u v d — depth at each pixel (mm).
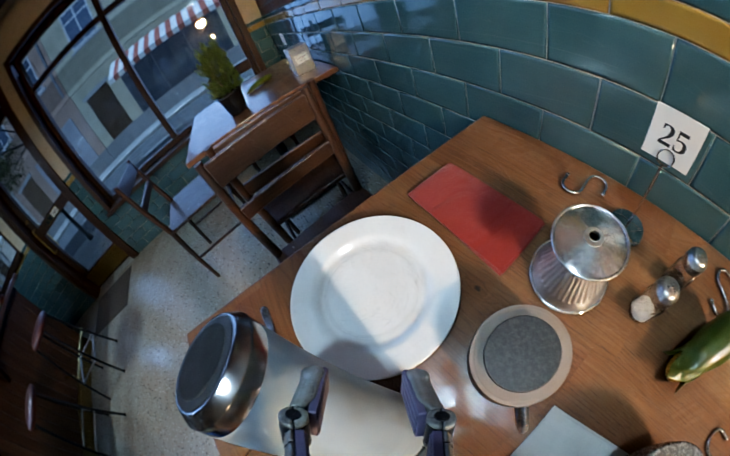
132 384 876
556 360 187
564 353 193
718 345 108
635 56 235
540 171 430
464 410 226
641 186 331
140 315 1285
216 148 637
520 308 240
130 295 1449
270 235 1537
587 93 341
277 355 113
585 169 405
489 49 453
